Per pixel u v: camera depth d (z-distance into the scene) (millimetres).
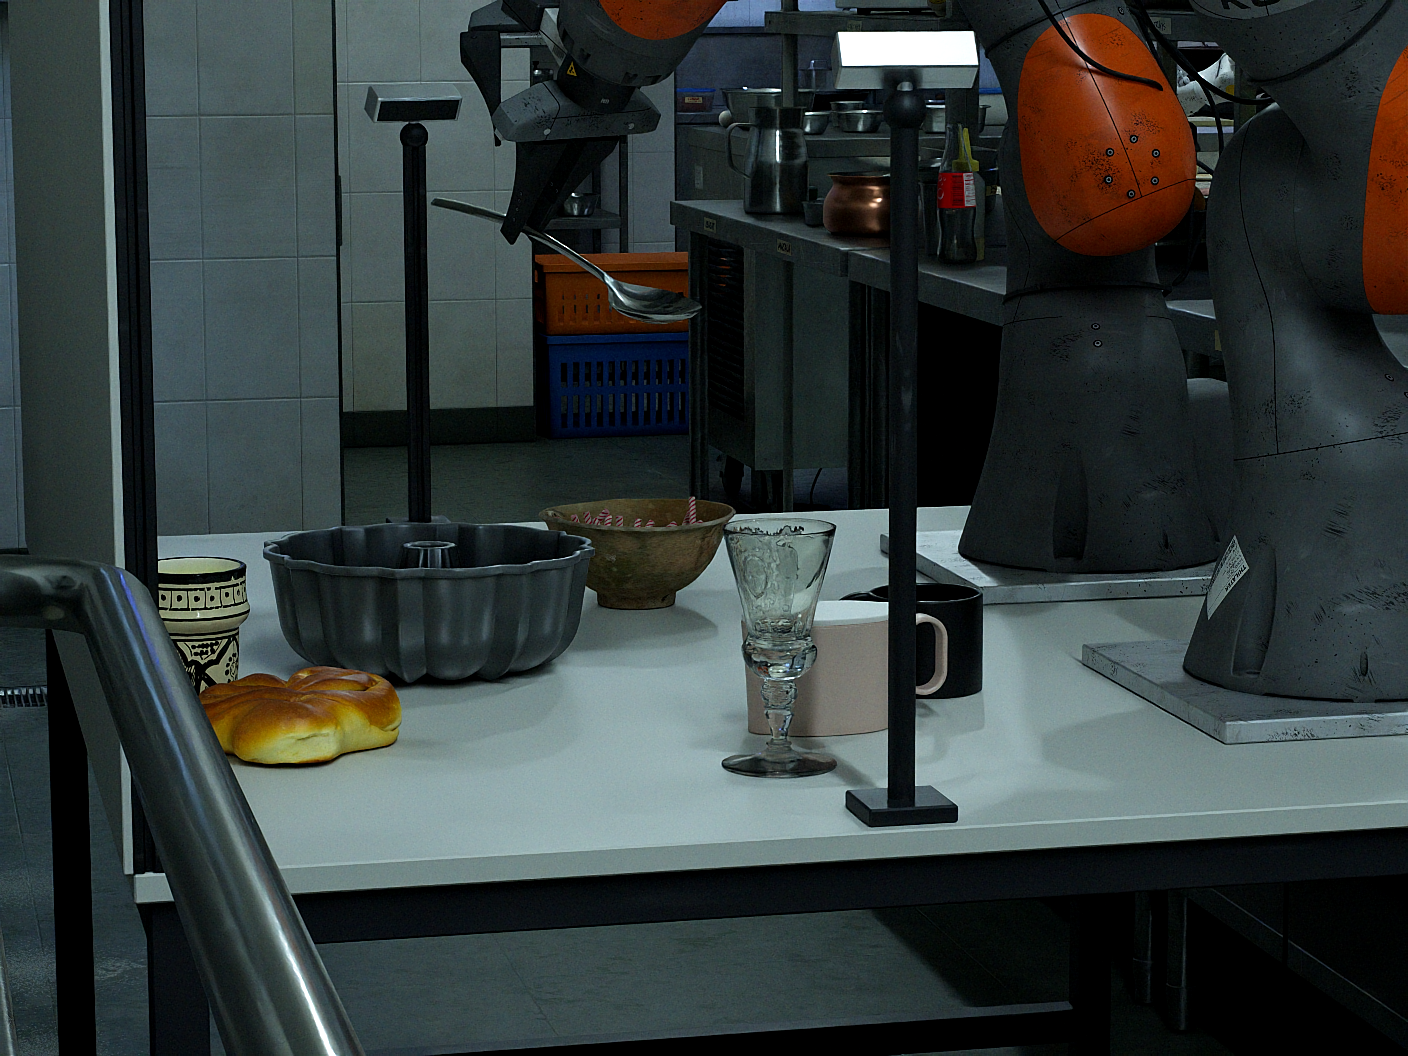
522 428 10048
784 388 6910
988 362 5733
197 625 2621
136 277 2162
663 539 3065
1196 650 2729
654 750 2558
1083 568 3197
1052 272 3274
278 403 7673
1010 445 3252
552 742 2586
